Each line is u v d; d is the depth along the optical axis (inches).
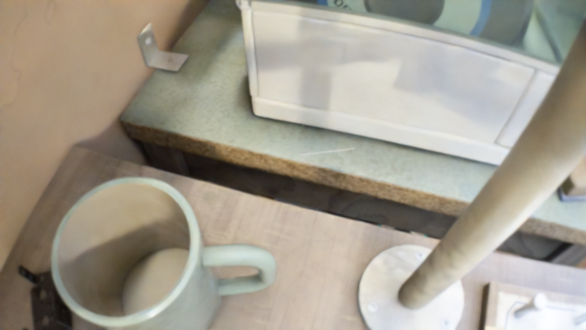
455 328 8.86
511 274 9.63
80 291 6.85
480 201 5.18
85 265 7.58
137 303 9.15
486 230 5.18
